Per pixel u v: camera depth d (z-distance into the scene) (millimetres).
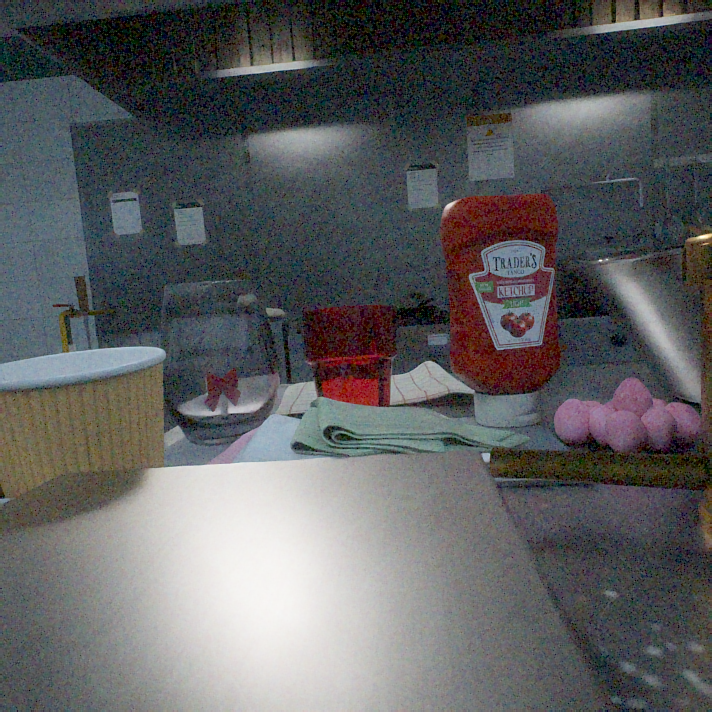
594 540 228
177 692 95
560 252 2795
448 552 138
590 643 163
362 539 150
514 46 2352
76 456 251
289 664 100
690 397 442
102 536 166
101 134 2904
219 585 131
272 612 117
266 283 2921
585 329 2082
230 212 2896
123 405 259
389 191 2826
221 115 2849
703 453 231
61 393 241
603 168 2740
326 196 2852
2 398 240
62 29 2213
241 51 2426
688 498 264
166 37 2443
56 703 95
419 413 397
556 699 87
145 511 185
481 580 124
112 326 3007
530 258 402
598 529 238
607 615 176
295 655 103
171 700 93
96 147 2913
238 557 145
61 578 141
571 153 2744
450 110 2764
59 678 102
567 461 249
